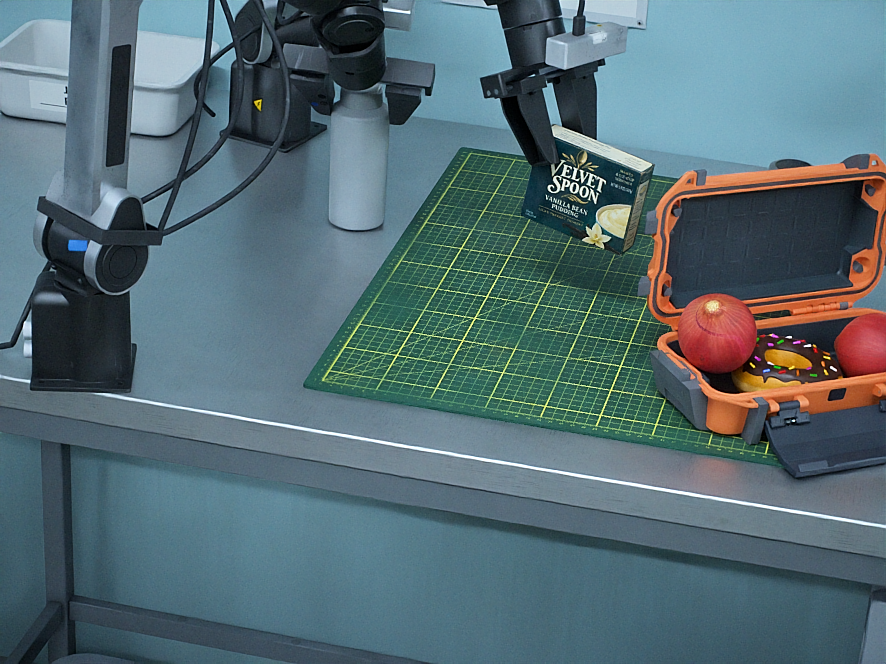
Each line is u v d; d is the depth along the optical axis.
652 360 2.114
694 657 2.963
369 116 2.370
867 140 2.617
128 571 3.119
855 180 2.165
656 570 2.922
